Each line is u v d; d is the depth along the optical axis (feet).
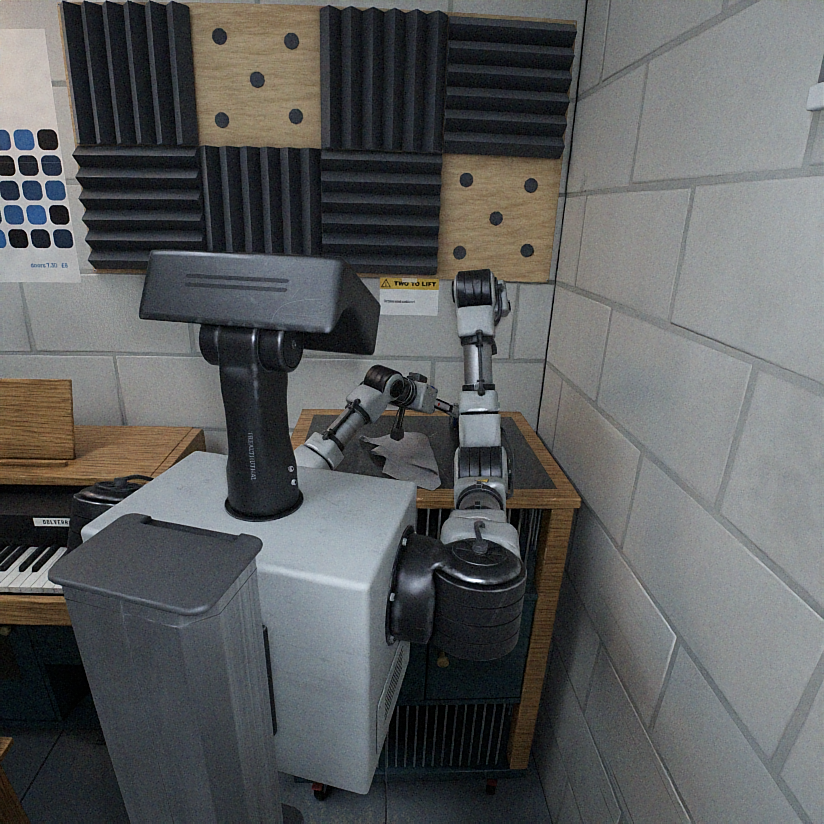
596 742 3.595
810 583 1.822
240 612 1.242
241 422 1.559
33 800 4.408
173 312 1.484
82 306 4.547
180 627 1.107
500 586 1.628
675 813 2.596
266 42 3.887
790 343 1.938
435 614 1.706
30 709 4.620
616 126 3.430
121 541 1.296
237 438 1.582
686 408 2.634
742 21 2.171
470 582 1.625
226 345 1.497
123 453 4.278
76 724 4.697
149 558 1.237
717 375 2.387
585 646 3.854
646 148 3.034
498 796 4.656
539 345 4.863
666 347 2.830
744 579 2.172
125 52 3.821
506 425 4.642
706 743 2.379
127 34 3.761
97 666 1.229
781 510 1.975
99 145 4.079
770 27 2.006
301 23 3.853
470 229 4.445
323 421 4.598
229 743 1.282
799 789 1.814
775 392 2.020
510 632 1.679
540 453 4.111
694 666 2.505
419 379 3.806
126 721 1.280
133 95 3.908
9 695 4.551
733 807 2.163
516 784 4.764
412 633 1.684
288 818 1.720
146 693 1.217
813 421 1.830
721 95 2.333
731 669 2.231
